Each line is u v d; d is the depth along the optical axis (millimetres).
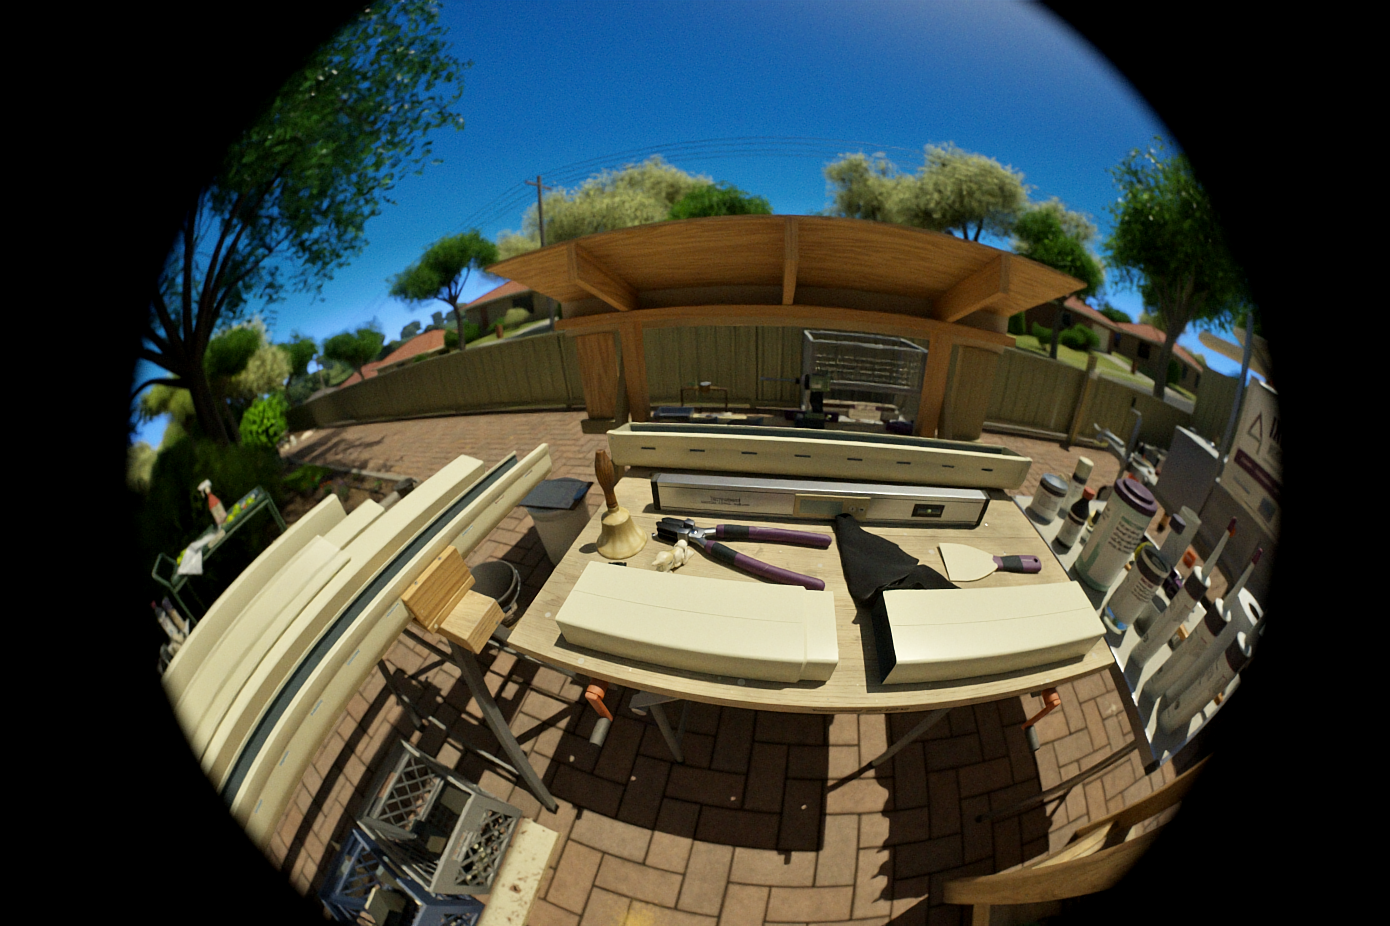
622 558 486
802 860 500
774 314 1126
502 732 511
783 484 532
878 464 589
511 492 627
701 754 823
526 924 274
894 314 1022
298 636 257
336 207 1822
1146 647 197
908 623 299
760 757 802
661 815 650
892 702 269
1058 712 610
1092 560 392
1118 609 292
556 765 761
